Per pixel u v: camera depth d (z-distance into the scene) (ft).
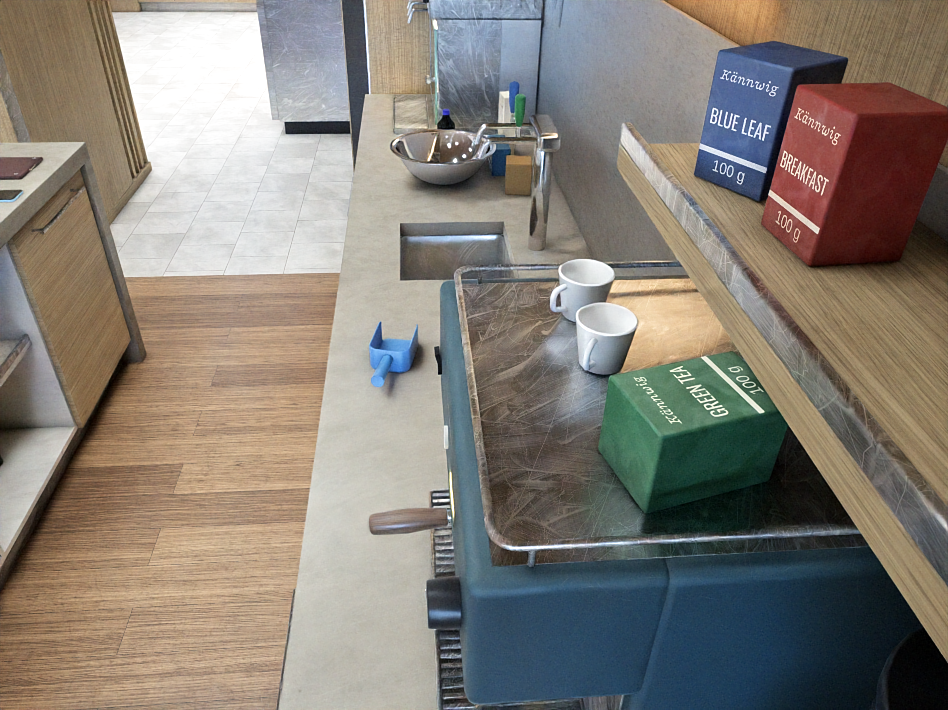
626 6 5.167
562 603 1.832
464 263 7.179
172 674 6.352
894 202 1.900
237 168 16.186
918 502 1.175
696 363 2.081
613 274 2.703
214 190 15.145
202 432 8.954
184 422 9.101
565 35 7.173
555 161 7.857
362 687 3.090
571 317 2.759
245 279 12.097
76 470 8.375
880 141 1.792
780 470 2.132
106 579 7.152
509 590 1.795
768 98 2.194
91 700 6.147
